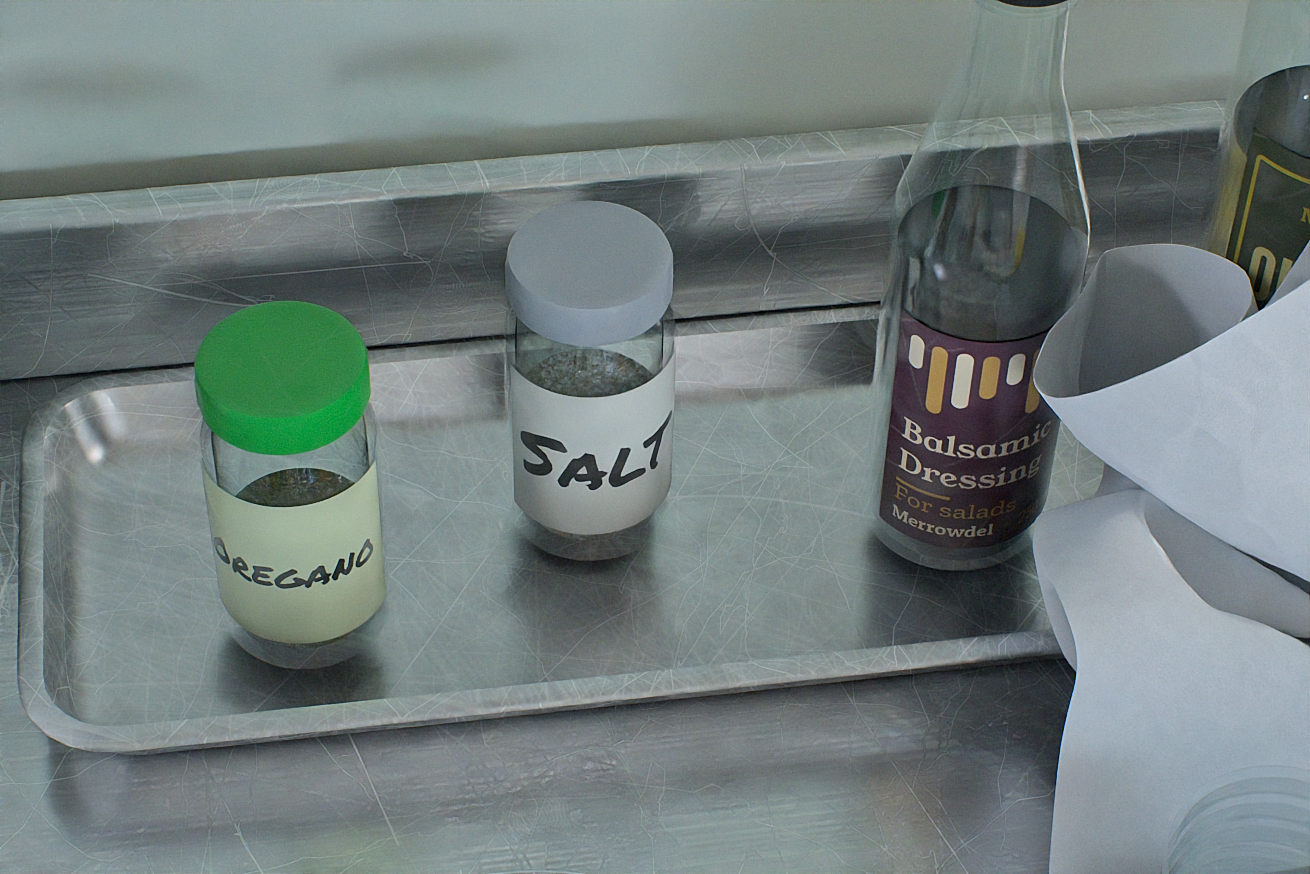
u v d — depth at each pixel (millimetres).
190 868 692
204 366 675
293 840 698
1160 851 681
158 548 764
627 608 752
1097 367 736
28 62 760
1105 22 806
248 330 684
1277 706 670
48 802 705
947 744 723
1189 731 668
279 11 760
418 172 786
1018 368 701
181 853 695
